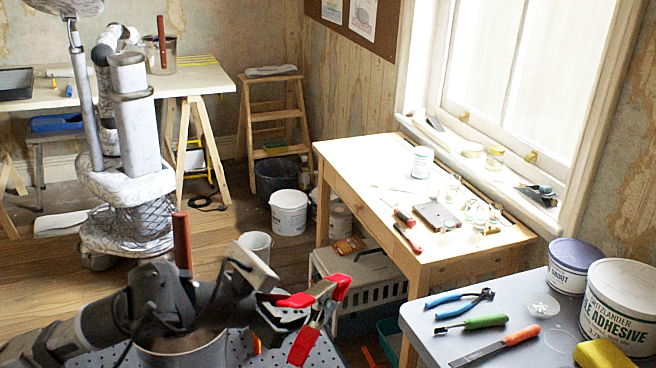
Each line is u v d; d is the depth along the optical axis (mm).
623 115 1391
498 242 1668
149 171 2356
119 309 605
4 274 2647
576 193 1550
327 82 3285
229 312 656
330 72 3216
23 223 3055
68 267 2714
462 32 2205
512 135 1985
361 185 1970
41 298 2502
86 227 2577
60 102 2608
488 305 1403
